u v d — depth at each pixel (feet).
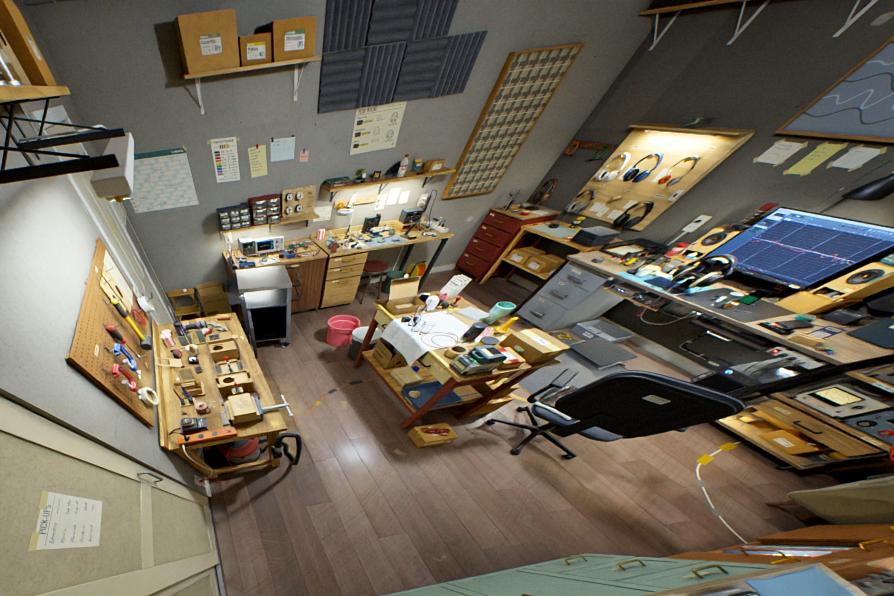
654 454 6.303
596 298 7.977
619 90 7.291
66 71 5.629
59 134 2.904
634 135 7.230
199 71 5.571
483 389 6.712
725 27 5.776
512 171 8.948
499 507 5.886
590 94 7.494
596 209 8.302
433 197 9.253
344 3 5.444
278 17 5.495
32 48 2.484
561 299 8.371
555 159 8.849
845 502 4.631
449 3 5.650
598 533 5.424
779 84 5.462
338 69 6.204
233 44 5.354
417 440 6.847
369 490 6.363
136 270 6.787
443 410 7.574
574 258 7.677
